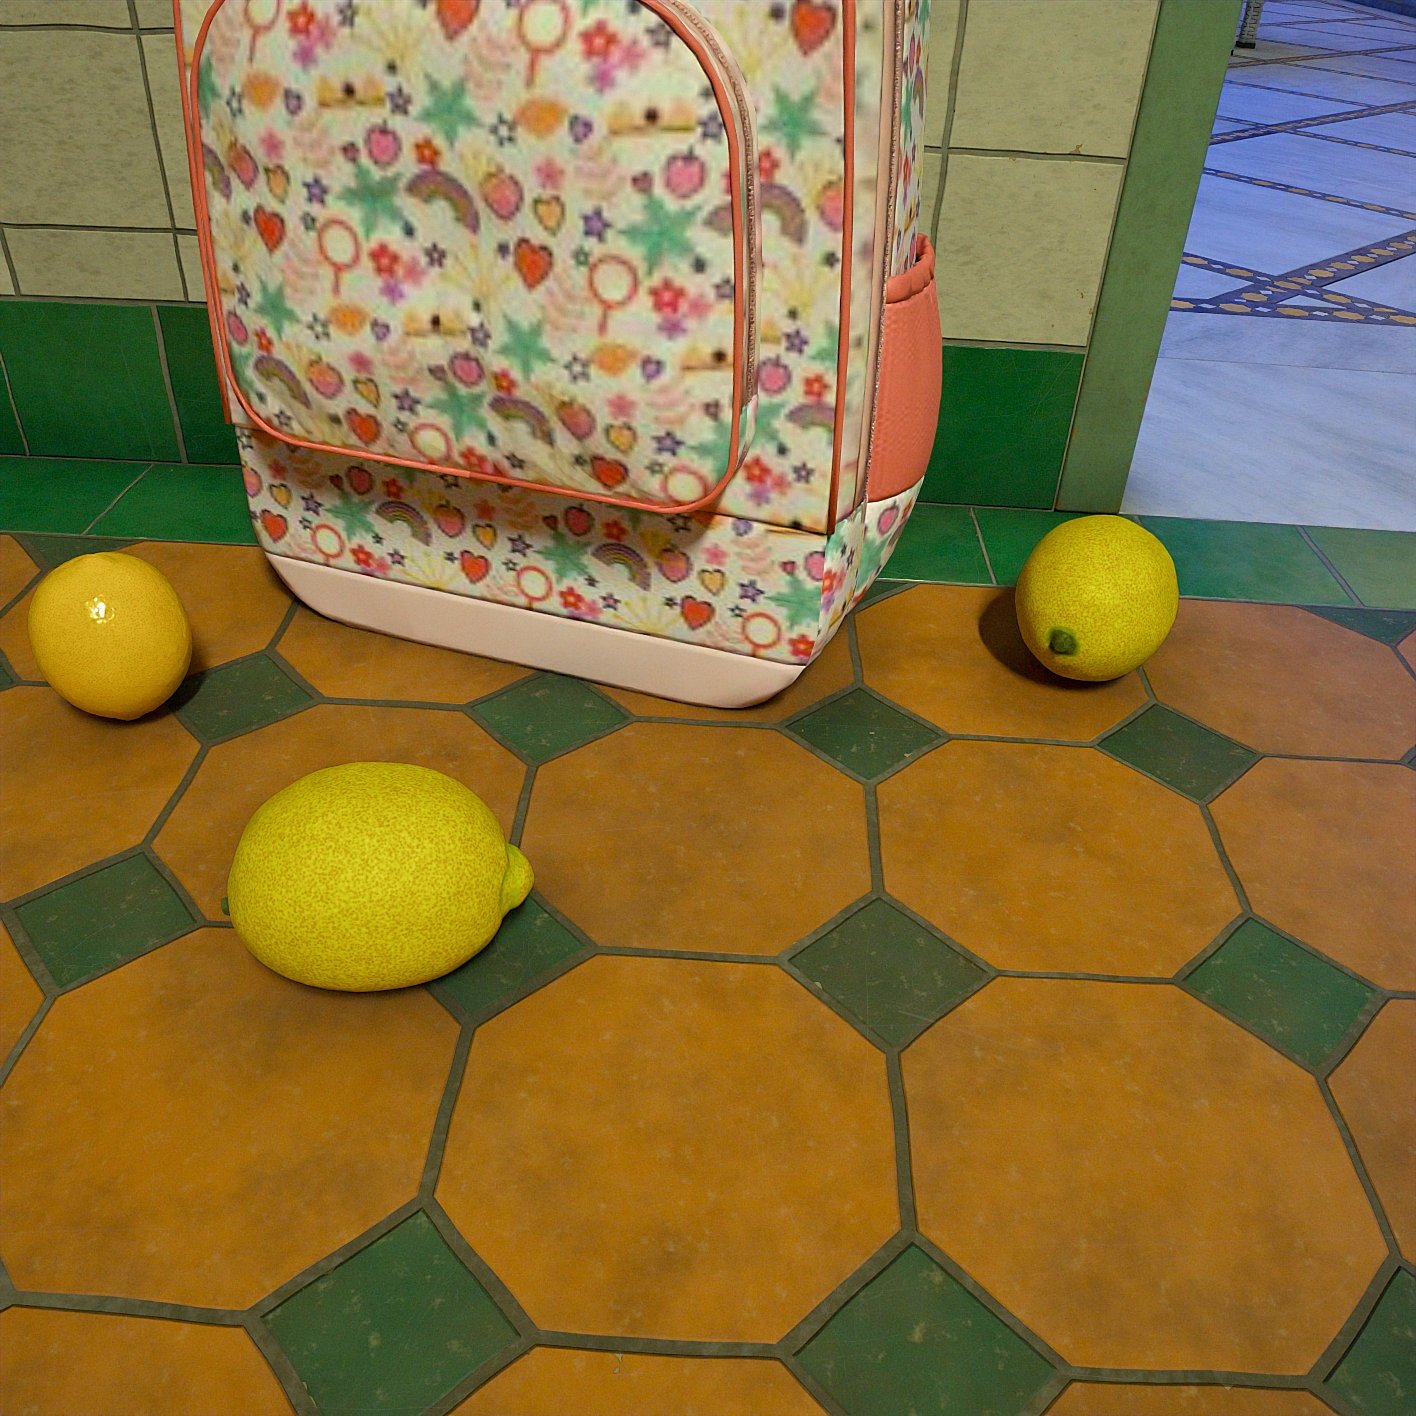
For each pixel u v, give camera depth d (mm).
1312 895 469
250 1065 385
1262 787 523
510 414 457
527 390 446
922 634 616
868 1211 352
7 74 624
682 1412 304
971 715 559
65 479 725
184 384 718
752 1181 359
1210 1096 389
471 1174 357
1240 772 532
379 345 455
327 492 558
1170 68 598
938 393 525
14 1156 354
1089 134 619
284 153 426
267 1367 308
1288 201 1503
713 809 498
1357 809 513
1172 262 652
